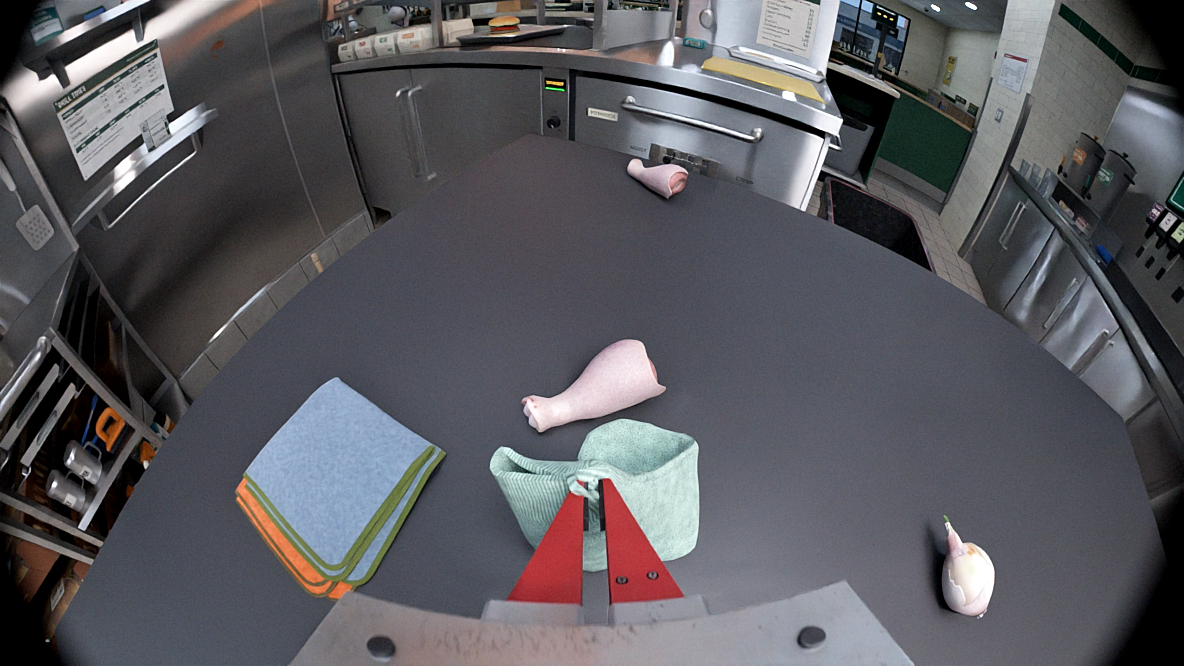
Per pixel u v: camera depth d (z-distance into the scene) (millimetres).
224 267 1051
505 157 683
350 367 353
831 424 325
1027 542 174
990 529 209
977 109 3107
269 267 1270
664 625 62
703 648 53
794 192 750
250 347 359
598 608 223
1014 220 1303
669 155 847
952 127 1862
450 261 470
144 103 447
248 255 1149
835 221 1130
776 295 448
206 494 226
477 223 528
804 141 664
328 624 50
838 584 62
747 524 265
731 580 234
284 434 274
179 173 717
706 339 396
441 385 347
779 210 595
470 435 315
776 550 247
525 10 2812
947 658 128
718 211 574
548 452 308
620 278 456
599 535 181
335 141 1340
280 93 981
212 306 1038
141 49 326
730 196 612
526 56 813
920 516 245
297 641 163
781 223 566
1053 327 852
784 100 621
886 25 1659
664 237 517
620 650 55
